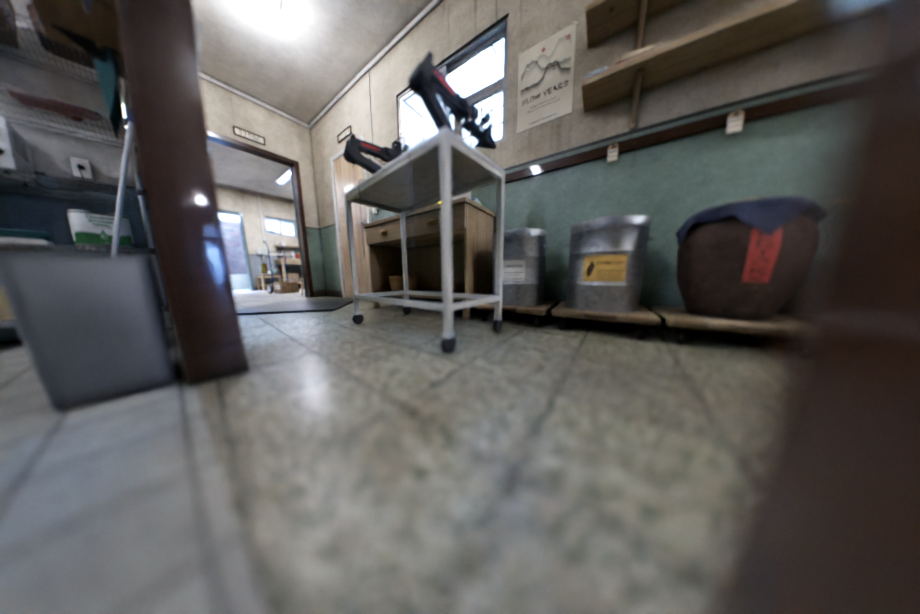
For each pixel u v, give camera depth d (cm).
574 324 129.8
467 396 55.5
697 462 34.1
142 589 19.8
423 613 19.1
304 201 322.5
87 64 111.4
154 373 60.5
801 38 81.7
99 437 40.4
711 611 8.6
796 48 82.9
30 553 21.4
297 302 258.0
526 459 36.1
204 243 61.3
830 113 80.9
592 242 103.5
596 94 115.2
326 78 240.4
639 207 121.1
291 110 285.5
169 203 55.1
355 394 57.2
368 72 228.7
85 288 49.5
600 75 105.0
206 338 63.3
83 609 17.8
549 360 77.3
